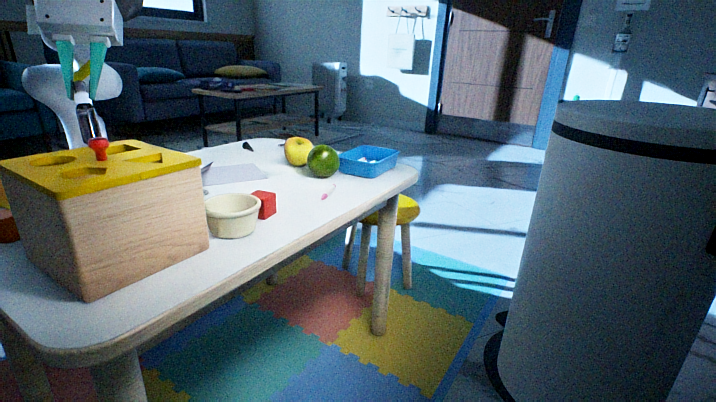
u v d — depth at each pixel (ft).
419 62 12.344
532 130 11.109
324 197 2.410
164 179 1.525
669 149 1.928
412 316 3.951
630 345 2.334
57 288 1.482
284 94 10.099
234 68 12.960
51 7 2.070
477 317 3.973
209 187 2.567
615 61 9.363
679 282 2.141
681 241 2.052
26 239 1.567
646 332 2.283
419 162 9.426
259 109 16.122
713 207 1.967
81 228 1.314
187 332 3.617
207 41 13.286
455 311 4.052
